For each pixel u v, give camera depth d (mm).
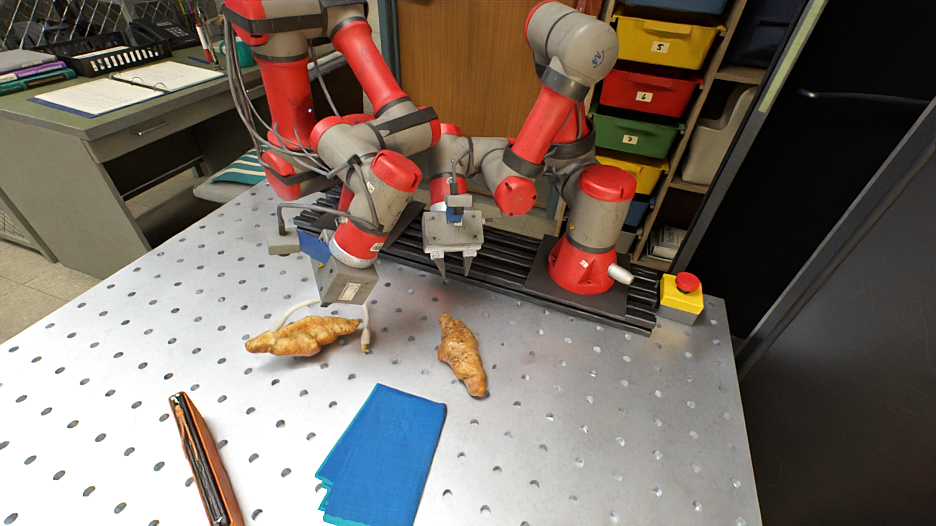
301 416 572
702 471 548
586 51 500
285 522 473
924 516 582
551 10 569
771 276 1472
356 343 673
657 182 1773
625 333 726
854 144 1151
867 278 532
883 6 941
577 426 586
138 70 1498
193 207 2145
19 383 583
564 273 724
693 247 1270
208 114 1496
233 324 687
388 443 542
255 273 784
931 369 505
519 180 597
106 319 679
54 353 624
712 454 567
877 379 555
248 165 1496
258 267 797
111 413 559
